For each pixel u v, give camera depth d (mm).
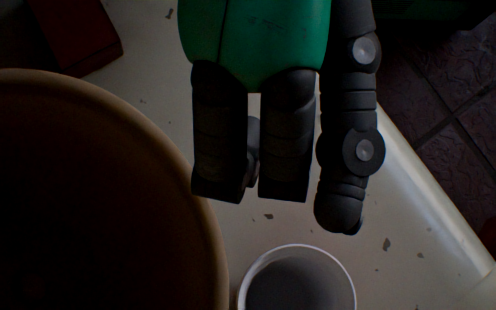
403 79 1749
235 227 800
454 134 1746
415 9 1586
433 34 1762
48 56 803
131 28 811
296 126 444
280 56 427
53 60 802
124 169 729
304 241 803
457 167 1740
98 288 777
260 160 470
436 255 811
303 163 462
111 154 725
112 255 773
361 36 453
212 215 671
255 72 430
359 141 455
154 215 732
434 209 818
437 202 822
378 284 804
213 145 457
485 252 830
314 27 429
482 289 811
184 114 807
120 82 805
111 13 811
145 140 685
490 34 1769
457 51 1761
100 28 757
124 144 709
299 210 805
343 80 454
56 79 673
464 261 814
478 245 826
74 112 705
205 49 432
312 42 430
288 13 425
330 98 457
